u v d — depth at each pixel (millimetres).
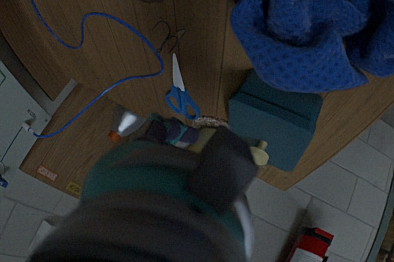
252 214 1116
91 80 514
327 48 119
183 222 58
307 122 202
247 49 139
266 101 217
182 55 280
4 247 554
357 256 1001
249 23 142
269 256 1038
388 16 96
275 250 1048
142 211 56
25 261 667
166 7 225
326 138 263
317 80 130
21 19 362
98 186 82
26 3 351
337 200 1123
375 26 123
